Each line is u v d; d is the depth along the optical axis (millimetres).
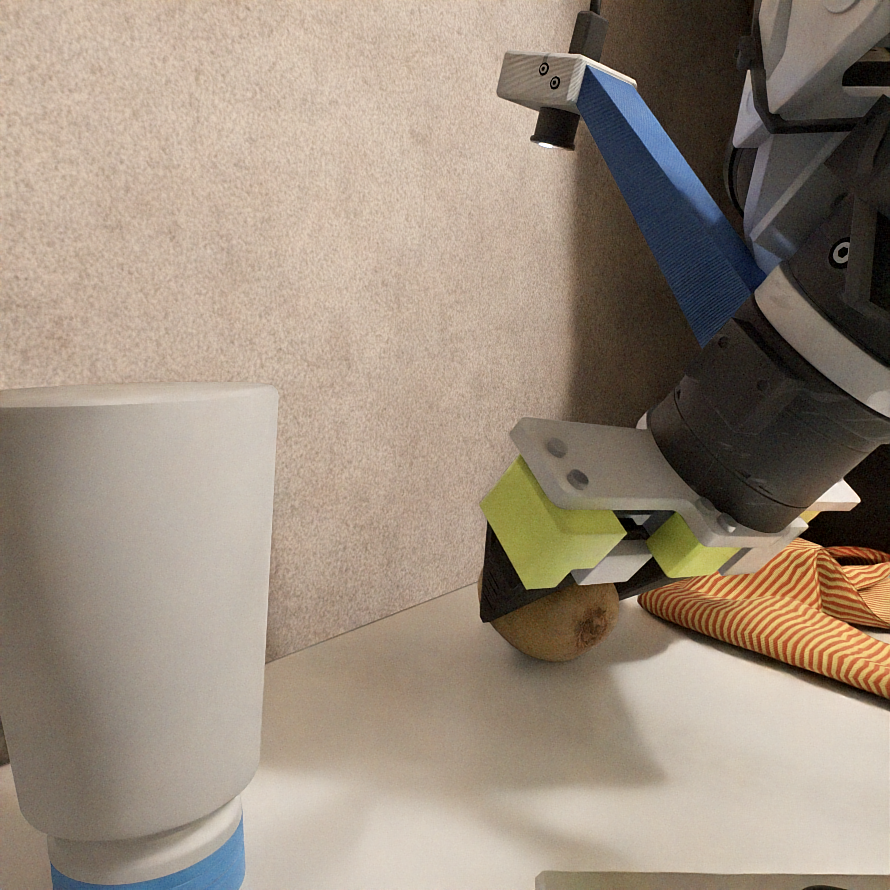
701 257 251
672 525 238
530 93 287
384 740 248
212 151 398
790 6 214
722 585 364
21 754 151
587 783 225
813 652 293
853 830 204
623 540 245
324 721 260
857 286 199
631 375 781
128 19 359
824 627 315
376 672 299
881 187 194
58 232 343
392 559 529
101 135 354
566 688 286
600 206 706
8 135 325
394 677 294
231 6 400
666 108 793
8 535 139
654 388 825
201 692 152
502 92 296
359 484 499
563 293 670
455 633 339
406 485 534
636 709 270
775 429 224
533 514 211
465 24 542
